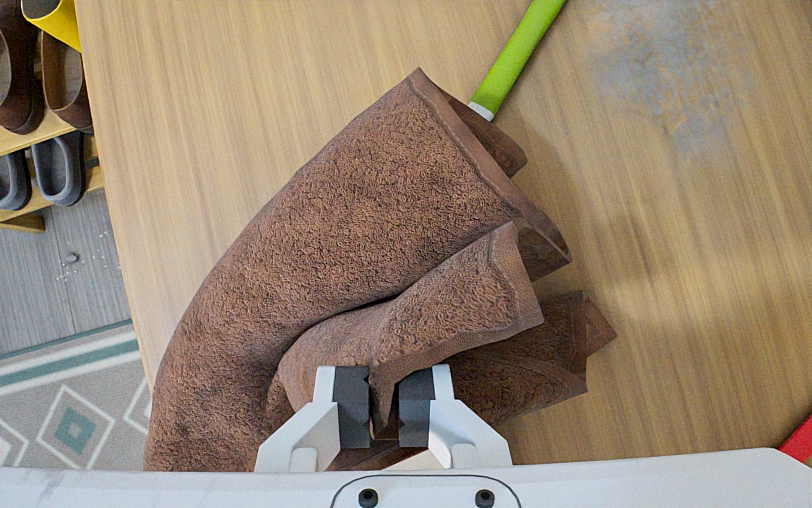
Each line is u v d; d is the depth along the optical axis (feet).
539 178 1.026
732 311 0.999
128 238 1.032
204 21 1.066
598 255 1.012
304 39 1.058
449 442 0.504
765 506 0.386
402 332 0.542
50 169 3.255
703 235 1.011
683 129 1.029
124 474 0.389
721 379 0.989
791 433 0.977
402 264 0.800
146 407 3.651
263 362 0.927
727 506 0.387
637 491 0.398
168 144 1.046
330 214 0.794
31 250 3.776
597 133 1.031
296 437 0.463
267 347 0.896
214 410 0.923
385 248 0.791
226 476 0.396
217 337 0.863
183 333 0.885
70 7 1.748
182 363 0.889
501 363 0.700
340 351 0.650
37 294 3.748
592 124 1.033
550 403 0.692
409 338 0.536
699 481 0.406
